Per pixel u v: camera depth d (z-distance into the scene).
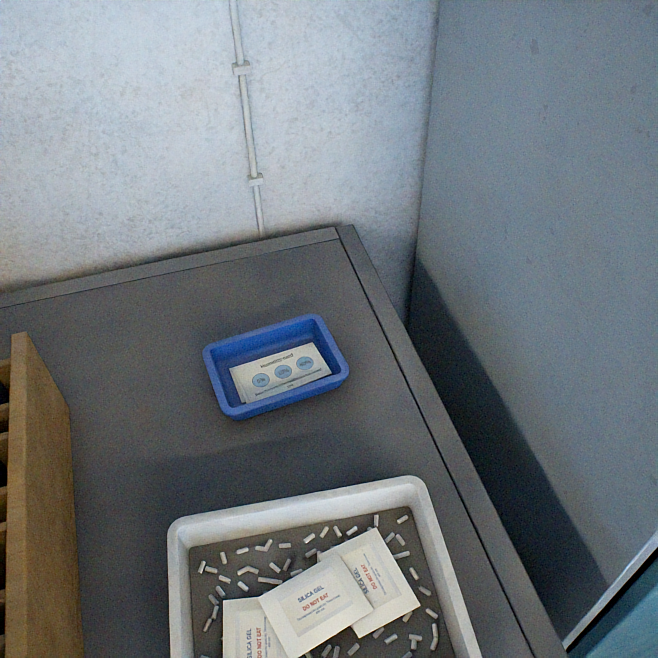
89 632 0.413
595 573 0.513
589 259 0.429
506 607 0.418
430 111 0.637
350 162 0.678
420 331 0.829
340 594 0.395
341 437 0.513
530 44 0.439
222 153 0.628
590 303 0.439
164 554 0.449
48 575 0.375
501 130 0.506
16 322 0.611
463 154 0.585
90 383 0.557
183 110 0.584
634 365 0.406
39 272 0.667
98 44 0.522
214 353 0.557
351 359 0.569
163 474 0.493
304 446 0.508
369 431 0.516
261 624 0.390
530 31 0.435
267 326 0.569
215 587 0.418
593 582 0.519
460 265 0.651
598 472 0.476
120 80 0.548
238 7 0.532
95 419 0.531
